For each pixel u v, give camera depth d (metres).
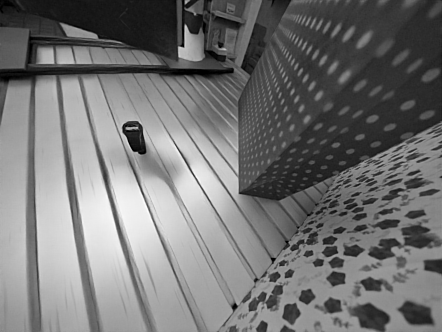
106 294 0.140
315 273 0.134
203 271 0.174
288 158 0.146
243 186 0.240
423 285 0.074
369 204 0.174
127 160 0.238
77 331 0.121
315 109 0.098
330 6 0.100
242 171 0.264
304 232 0.221
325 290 0.111
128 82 0.377
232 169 0.297
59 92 0.299
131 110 0.314
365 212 0.166
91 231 0.168
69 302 0.130
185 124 0.334
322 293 0.111
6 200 0.162
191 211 0.215
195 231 0.210
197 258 0.181
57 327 0.119
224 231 0.221
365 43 0.068
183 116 0.351
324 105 0.090
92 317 0.131
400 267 0.090
